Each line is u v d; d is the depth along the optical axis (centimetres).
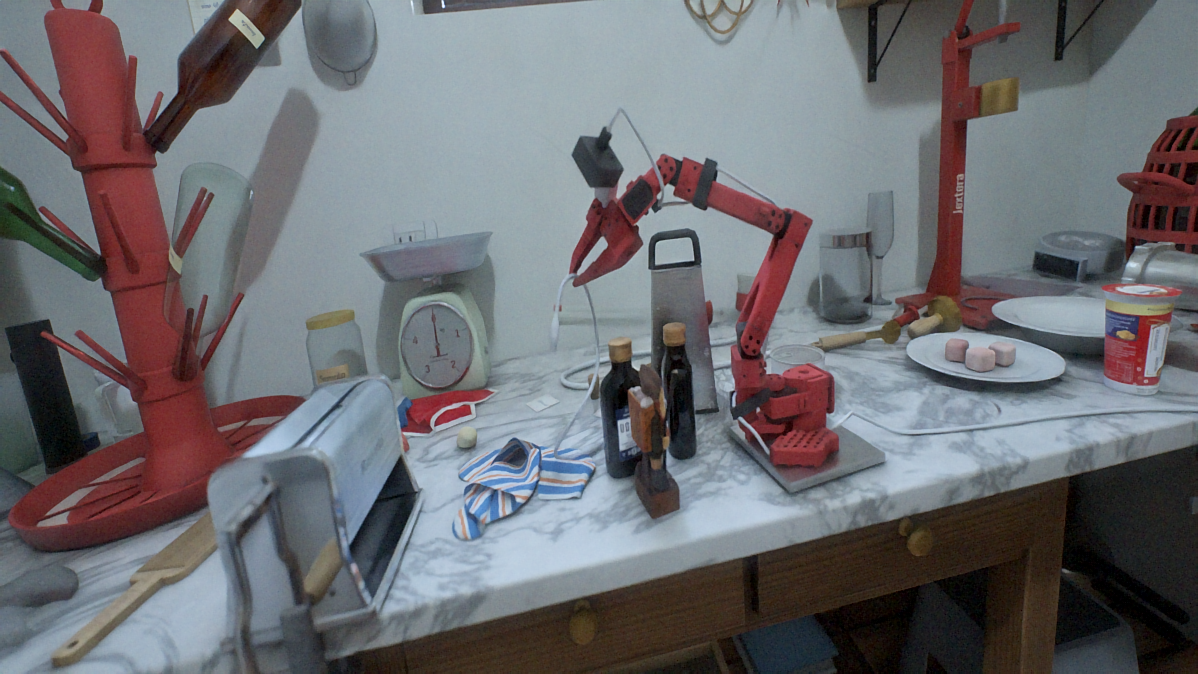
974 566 64.2
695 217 109.3
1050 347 74.4
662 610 55.6
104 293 93.2
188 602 46.7
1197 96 100.3
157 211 68.5
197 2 84.9
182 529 59.0
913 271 120.1
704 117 106.2
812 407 54.9
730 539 46.6
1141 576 119.0
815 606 61.2
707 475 55.5
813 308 112.9
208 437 73.3
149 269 66.5
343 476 41.0
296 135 94.2
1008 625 68.4
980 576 99.3
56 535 56.2
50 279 91.4
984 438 55.3
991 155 118.6
